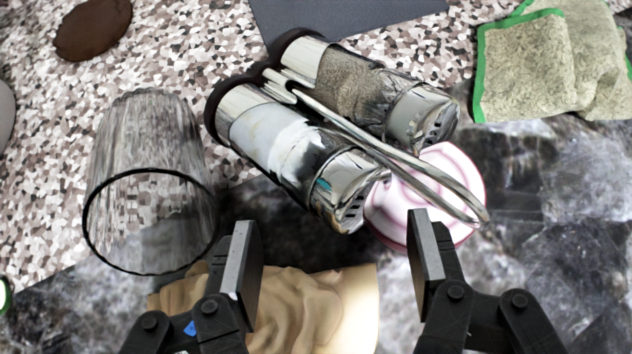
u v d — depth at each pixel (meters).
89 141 0.293
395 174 0.214
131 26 0.336
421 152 0.201
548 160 0.270
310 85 0.243
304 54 0.249
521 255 0.246
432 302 0.118
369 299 0.212
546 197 0.259
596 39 0.254
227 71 0.310
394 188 0.227
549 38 0.261
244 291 0.135
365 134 0.208
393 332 0.233
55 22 0.348
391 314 0.238
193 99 0.302
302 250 0.255
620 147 0.271
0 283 0.245
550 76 0.257
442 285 0.122
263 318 0.197
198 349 0.123
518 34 0.280
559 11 0.260
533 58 0.269
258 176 0.275
